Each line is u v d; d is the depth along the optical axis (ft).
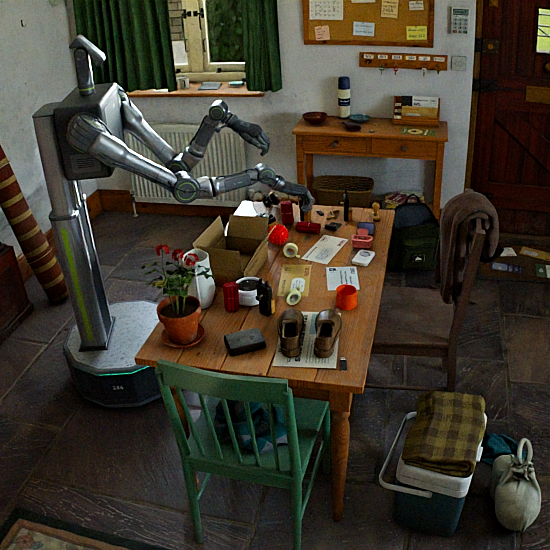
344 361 5.845
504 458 6.746
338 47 11.885
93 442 8.308
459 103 11.857
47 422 8.664
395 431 8.277
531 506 6.264
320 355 5.875
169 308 6.245
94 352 8.785
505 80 11.456
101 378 8.446
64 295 11.474
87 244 8.295
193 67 13.919
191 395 9.135
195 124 13.232
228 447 6.229
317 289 7.050
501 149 12.282
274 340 6.240
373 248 7.843
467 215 7.015
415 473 6.317
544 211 12.640
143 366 8.512
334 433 6.165
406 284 11.600
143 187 14.291
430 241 11.512
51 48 12.382
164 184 7.187
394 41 11.509
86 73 7.125
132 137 13.655
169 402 5.614
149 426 8.578
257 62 12.167
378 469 7.706
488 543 6.516
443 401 6.878
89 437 8.395
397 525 6.889
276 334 6.329
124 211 15.149
